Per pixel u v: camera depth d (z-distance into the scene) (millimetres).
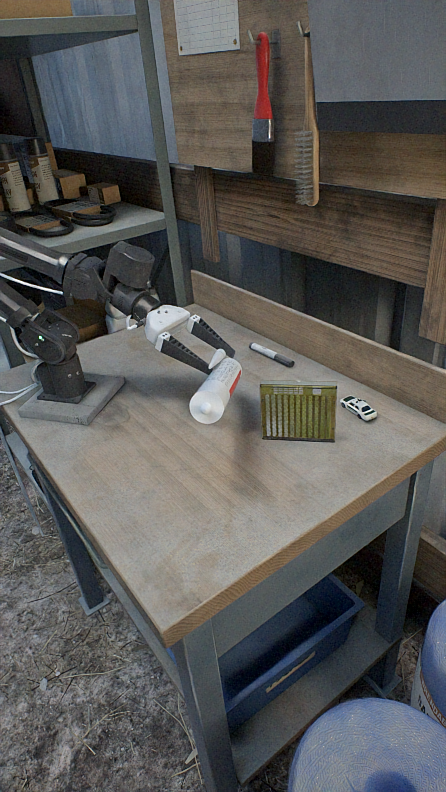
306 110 844
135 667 1470
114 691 1418
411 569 1122
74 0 1830
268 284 1548
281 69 904
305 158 887
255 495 804
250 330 1306
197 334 934
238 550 715
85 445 952
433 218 815
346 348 1044
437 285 837
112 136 1987
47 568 1799
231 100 1037
